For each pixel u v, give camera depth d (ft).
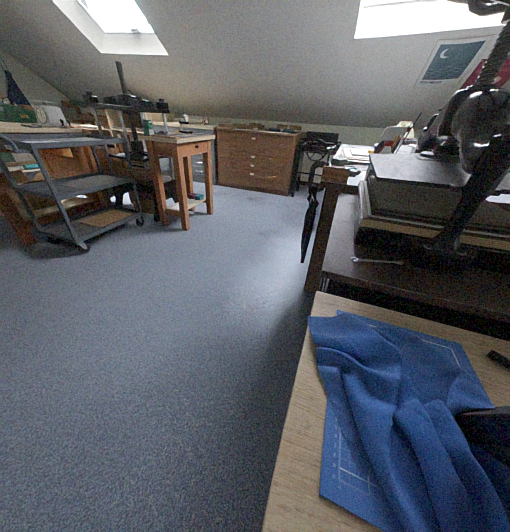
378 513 0.786
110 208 8.347
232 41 9.019
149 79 12.369
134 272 5.938
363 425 0.939
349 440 0.940
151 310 4.859
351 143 12.433
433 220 2.037
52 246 6.784
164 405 3.318
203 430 3.086
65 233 6.574
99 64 12.344
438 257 1.886
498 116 1.766
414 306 1.896
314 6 7.290
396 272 1.910
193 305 5.055
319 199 12.040
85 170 7.693
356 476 0.854
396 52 8.037
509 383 1.217
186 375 3.710
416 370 1.219
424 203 2.279
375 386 1.094
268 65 9.641
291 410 1.033
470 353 1.353
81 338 4.191
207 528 2.405
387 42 7.799
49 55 12.848
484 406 0.973
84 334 4.266
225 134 11.593
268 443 3.004
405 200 2.337
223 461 2.830
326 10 7.317
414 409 0.966
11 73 14.035
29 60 13.808
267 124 13.404
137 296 5.194
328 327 1.447
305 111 11.776
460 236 1.960
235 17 8.156
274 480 0.837
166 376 3.677
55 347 4.020
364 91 9.780
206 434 3.050
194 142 7.327
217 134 11.727
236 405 3.370
